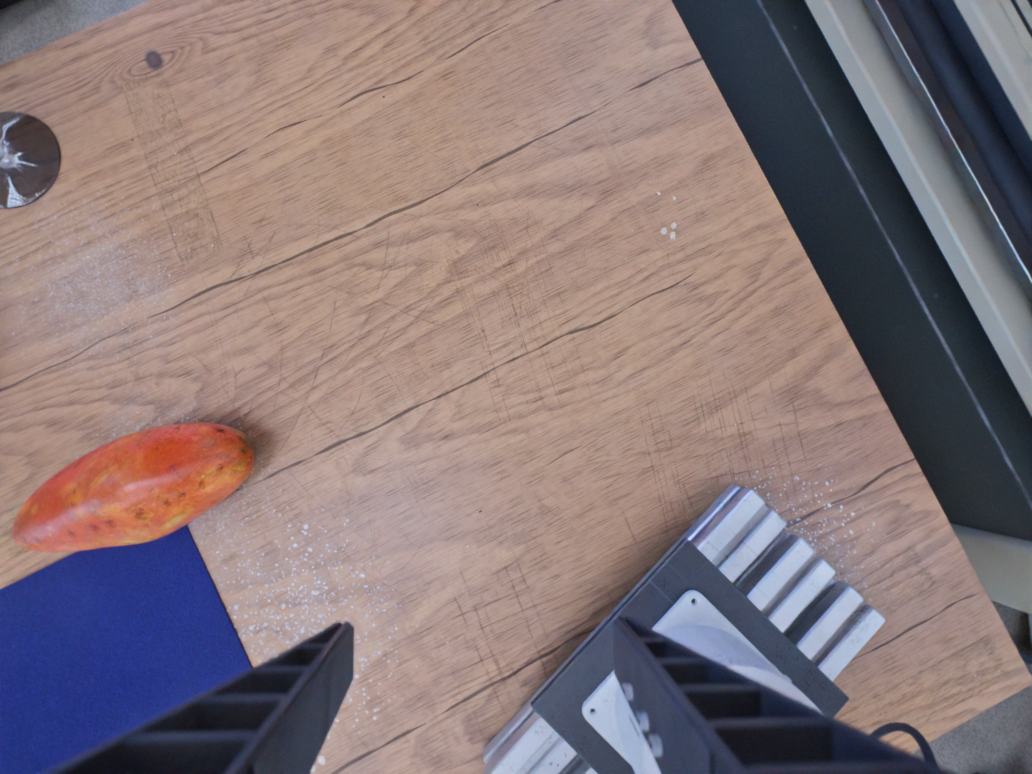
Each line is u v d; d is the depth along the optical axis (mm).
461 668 454
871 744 82
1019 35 376
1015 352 455
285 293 470
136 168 473
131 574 448
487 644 456
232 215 473
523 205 482
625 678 128
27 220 467
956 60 464
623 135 490
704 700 99
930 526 475
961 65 463
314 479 461
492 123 486
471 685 454
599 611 461
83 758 78
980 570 609
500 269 478
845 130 540
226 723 96
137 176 473
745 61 599
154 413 460
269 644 450
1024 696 1345
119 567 448
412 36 489
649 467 471
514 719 446
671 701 97
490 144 485
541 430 470
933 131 463
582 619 460
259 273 471
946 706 466
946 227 461
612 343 477
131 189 472
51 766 436
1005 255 440
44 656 441
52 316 462
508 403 470
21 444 454
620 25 497
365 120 483
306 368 467
